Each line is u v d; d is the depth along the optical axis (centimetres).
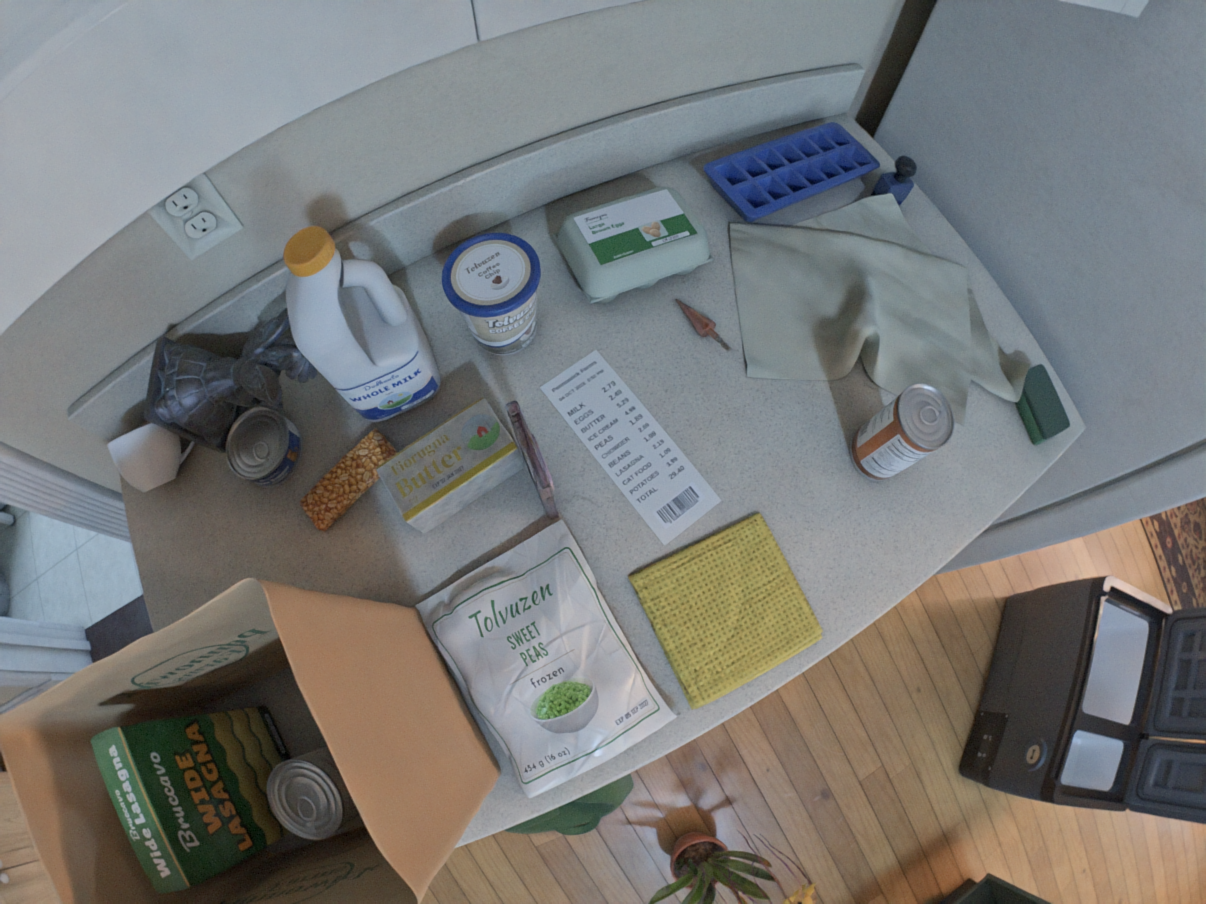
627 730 47.8
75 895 19.9
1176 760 70.5
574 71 53.2
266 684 51.9
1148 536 141.7
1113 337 52.1
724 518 57.1
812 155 70.4
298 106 14.4
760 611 53.6
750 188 67.3
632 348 62.8
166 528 57.0
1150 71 28.7
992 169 59.5
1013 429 59.6
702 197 69.6
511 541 56.6
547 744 47.5
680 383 61.5
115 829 28.3
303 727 50.6
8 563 143.4
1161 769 74.0
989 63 49.2
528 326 59.0
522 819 48.2
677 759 130.5
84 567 144.2
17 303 12.6
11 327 37.5
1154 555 139.3
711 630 53.2
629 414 60.4
